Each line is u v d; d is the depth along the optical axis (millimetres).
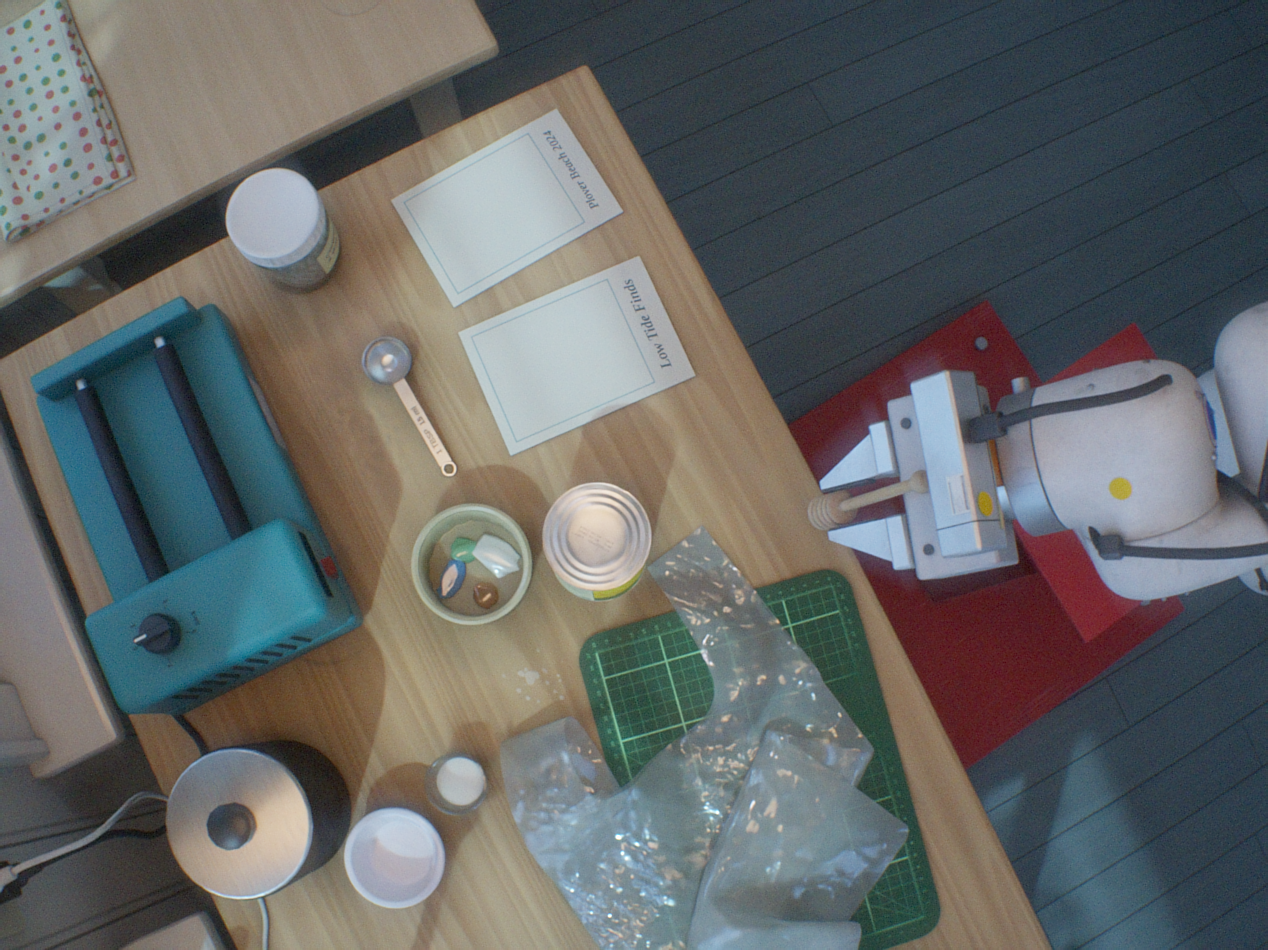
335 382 986
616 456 975
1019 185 1791
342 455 976
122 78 1033
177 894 1089
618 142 1017
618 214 1005
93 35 1041
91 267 1142
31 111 1023
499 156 1014
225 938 1144
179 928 907
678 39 1831
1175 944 1608
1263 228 1780
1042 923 1618
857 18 1836
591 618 955
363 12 1040
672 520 966
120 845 1024
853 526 699
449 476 971
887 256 1773
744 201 1787
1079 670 1662
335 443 978
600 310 991
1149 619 1673
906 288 1765
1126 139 1804
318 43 1035
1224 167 1797
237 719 943
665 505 968
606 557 862
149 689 814
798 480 971
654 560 961
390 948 914
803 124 1807
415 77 1029
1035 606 1677
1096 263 1771
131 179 1015
